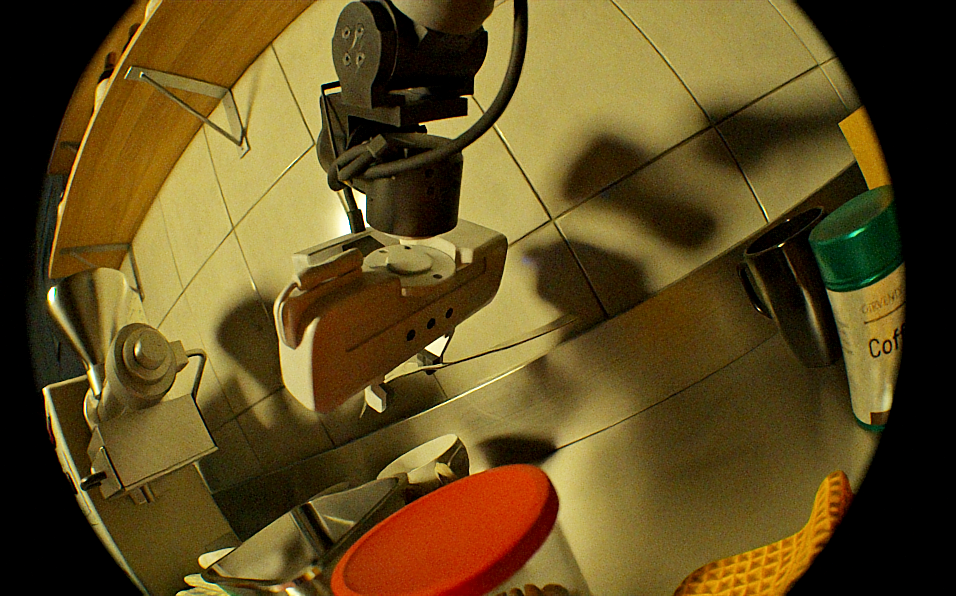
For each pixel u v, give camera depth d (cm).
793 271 20.3
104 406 32.8
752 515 14.6
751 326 33.0
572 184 39.8
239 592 18.6
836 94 26.4
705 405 30.1
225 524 45.7
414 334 28.4
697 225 35.8
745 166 33.1
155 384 30.1
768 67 29.9
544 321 42.3
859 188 25.9
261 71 52.9
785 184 31.5
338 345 22.4
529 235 42.2
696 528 16.9
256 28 46.7
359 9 16.7
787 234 25.4
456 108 21.8
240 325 58.7
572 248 40.5
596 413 39.3
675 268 37.1
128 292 41.7
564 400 40.4
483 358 45.1
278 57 51.5
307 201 51.2
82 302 32.7
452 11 15.6
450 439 39.5
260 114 53.3
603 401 39.0
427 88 22.8
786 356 26.9
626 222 38.3
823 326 19.6
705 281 34.4
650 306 36.5
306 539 30.9
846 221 12.8
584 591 17.2
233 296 58.6
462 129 43.0
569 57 38.0
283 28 50.2
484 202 43.1
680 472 23.5
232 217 57.0
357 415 52.1
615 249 39.0
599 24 36.2
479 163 42.8
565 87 38.6
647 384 37.3
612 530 21.8
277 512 59.3
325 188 50.0
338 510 31.5
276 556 27.1
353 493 31.0
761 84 30.7
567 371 40.0
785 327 22.8
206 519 43.5
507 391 42.4
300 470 55.1
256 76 53.3
